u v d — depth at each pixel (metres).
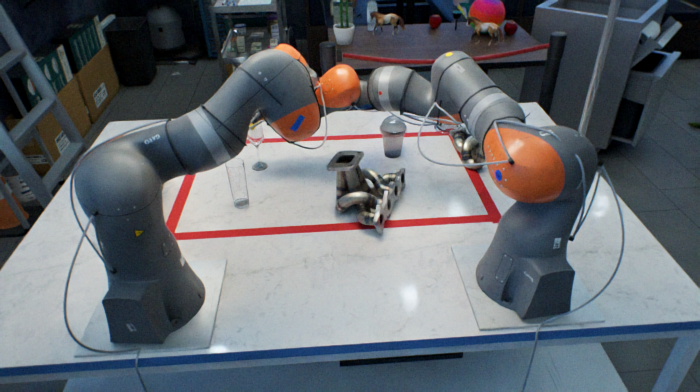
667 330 1.280
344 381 1.748
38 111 2.774
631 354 2.099
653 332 1.297
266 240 1.553
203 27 4.906
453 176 1.832
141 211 1.066
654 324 1.264
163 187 1.630
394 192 1.657
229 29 4.243
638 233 1.550
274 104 1.154
